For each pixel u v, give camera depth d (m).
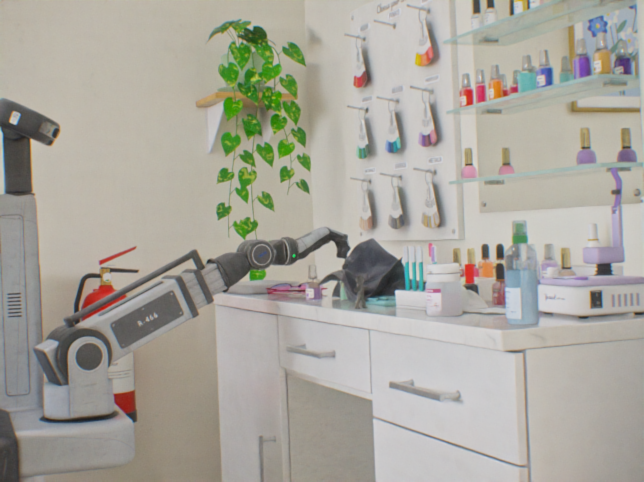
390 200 2.882
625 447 1.611
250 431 2.676
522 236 1.591
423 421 1.810
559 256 2.206
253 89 3.079
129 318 2.211
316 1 3.359
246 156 3.079
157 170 3.260
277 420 2.488
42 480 2.628
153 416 3.243
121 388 3.039
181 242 3.285
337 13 3.211
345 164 3.197
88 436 2.084
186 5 3.302
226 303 2.750
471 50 2.499
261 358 2.577
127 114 3.227
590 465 1.587
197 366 3.298
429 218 2.634
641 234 1.965
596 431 1.592
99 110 3.195
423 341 1.799
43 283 3.125
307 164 3.130
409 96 2.757
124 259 3.217
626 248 2.006
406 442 1.872
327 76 3.299
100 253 3.190
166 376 3.260
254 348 2.623
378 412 1.974
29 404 2.300
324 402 2.505
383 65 2.891
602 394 1.597
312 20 3.395
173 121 3.281
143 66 3.248
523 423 1.545
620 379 1.610
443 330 1.688
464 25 2.525
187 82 3.300
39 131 2.251
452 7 2.555
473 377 1.650
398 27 2.800
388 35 2.856
